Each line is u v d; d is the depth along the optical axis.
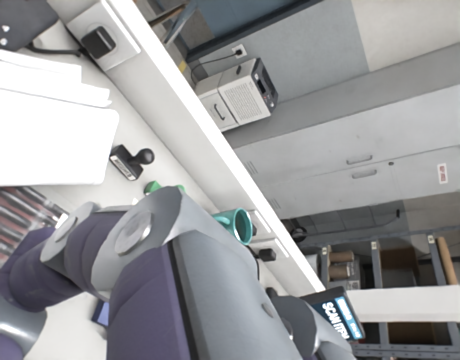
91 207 0.082
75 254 0.068
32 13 0.375
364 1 1.915
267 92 2.201
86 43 0.474
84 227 0.072
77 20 0.475
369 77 2.185
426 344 2.110
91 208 0.082
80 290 0.087
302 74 2.333
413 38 2.017
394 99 1.910
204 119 0.613
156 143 0.631
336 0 1.939
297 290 1.029
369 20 1.987
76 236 0.071
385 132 2.054
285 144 2.278
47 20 0.391
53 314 0.396
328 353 0.067
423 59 2.035
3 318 0.091
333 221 3.530
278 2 2.094
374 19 1.978
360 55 2.156
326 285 2.574
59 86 0.346
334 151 2.245
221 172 0.681
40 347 0.376
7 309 0.093
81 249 0.067
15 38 0.351
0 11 0.342
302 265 0.932
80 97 0.368
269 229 0.797
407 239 3.011
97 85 0.529
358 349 2.161
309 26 2.078
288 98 2.501
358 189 2.477
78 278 0.069
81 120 0.355
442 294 0.934
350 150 2.213
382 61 2.159
